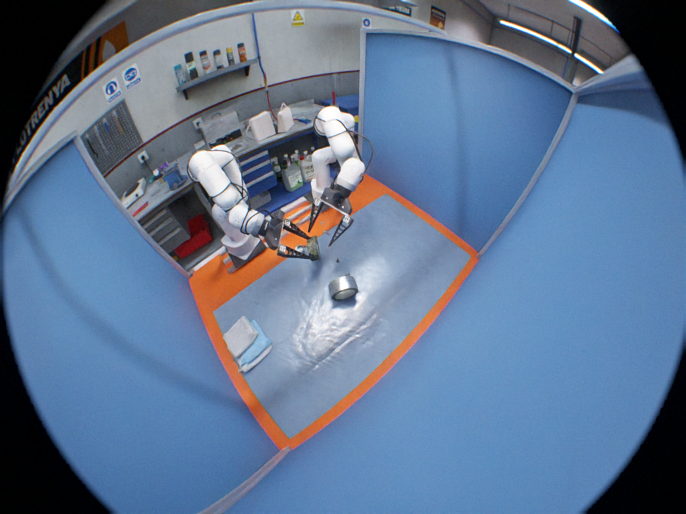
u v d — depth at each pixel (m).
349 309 0.777
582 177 0.126
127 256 0.395
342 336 0.718
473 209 0.815
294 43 1.300
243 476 0.249
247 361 0.622
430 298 0.795
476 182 0.729
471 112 0.561
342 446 0.224
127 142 0.905
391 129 0.901
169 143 1.246
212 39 0.836
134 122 0.861
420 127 0.775
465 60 0.433
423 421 0.136
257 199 2.032
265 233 0.635
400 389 0.299
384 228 1.005
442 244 0.949
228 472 0.227
